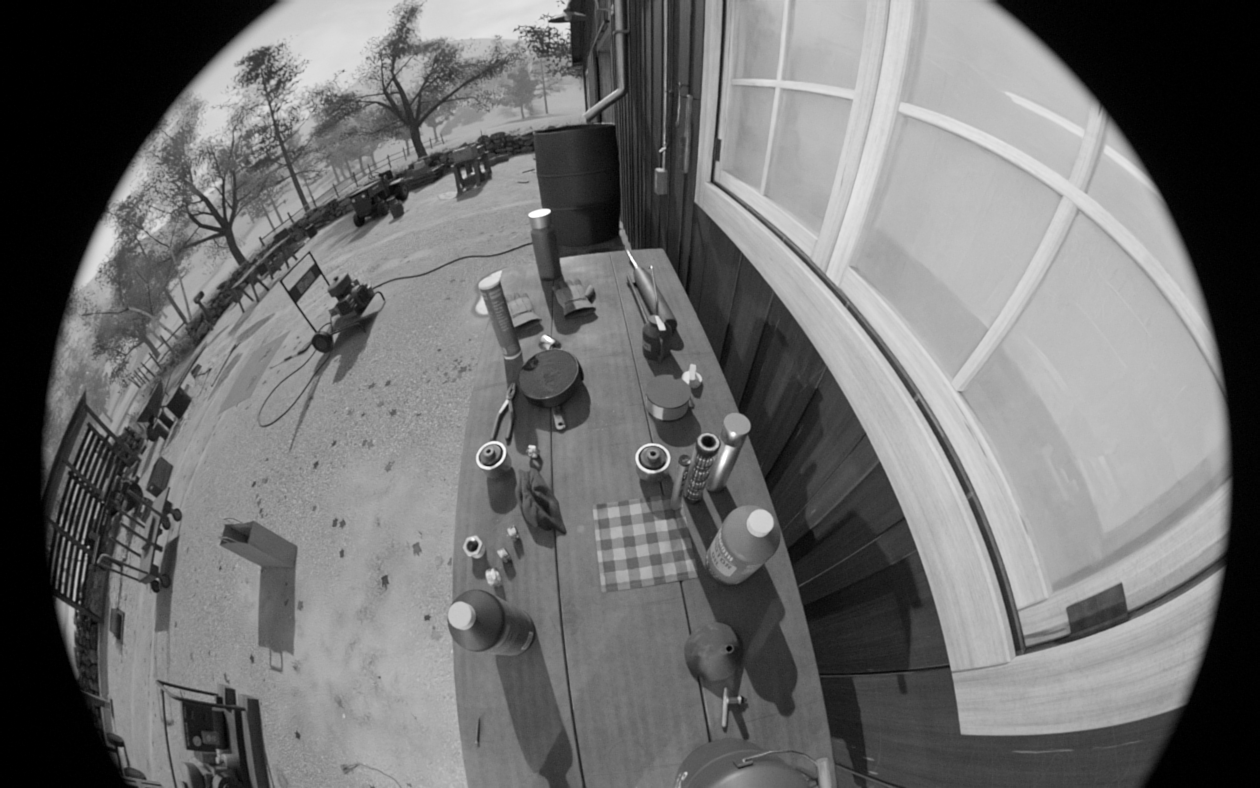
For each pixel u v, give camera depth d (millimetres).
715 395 818
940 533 304
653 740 470
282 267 5070
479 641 400
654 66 839
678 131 881
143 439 2356
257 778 648
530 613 578
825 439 578
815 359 552
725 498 685
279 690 1053
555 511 649
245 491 1697
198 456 1932
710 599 589
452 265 3037
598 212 1933
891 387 362
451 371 2146
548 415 794
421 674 1234
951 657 268
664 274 1110
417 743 1068
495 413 802
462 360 2196
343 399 2094
